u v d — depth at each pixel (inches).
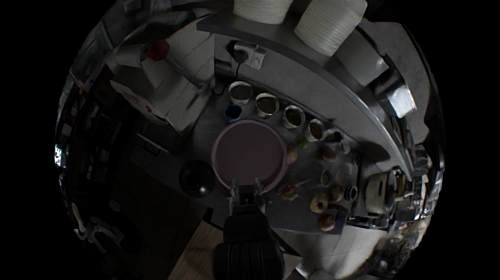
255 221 4.99
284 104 26.36
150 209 42.19
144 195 43.13
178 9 10.00
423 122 6.43
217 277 2.35
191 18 8.37
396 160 21.19
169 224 42.71
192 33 8.48
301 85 20.32
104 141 31.37
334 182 25.35
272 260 2.78
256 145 15.65
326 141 26.71
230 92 23.63
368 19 4.05
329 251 51.90
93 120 22.65
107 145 36.73
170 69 9.09
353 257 52.29
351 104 18.02
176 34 6.76
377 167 29.95
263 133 16.21
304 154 25.35
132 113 44.94
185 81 12.76
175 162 20.19
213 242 17.31
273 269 2.52
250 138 15.72
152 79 7.54
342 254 52.21
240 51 16.23
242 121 15.92
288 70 18.50
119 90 8.45
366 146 25.53
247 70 21.79
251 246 3.48
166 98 10.85
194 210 47.27
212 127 23.02
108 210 27.33
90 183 21.72
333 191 23.42
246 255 3.06
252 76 22.88
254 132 16.01
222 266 2.67
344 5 2.45
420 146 9.98
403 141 8.22
